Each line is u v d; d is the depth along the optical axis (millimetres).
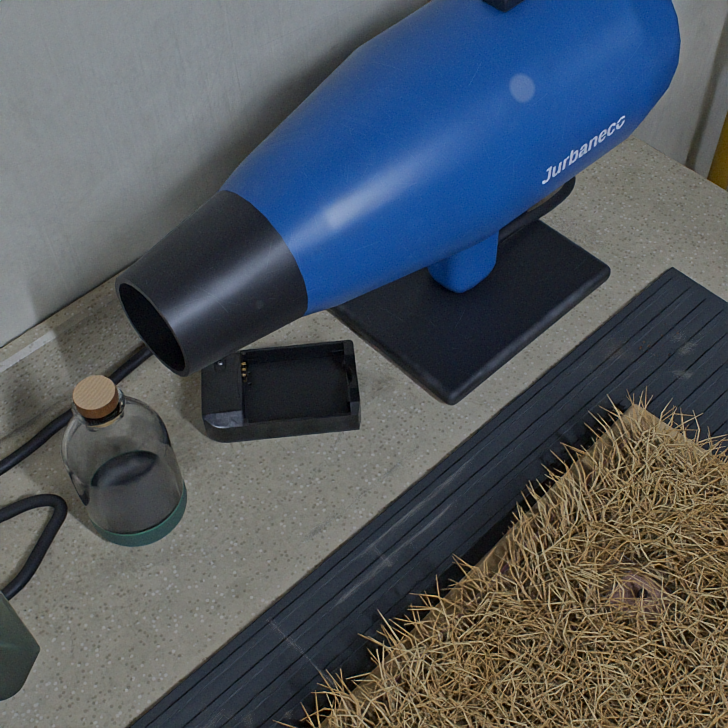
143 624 525
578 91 505
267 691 499
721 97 1077
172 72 545
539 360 616
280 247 456
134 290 478
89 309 584
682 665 479
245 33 564
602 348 616
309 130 473
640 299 637
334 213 460
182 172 594
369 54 494
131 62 523
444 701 463
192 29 538
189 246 452
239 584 537
